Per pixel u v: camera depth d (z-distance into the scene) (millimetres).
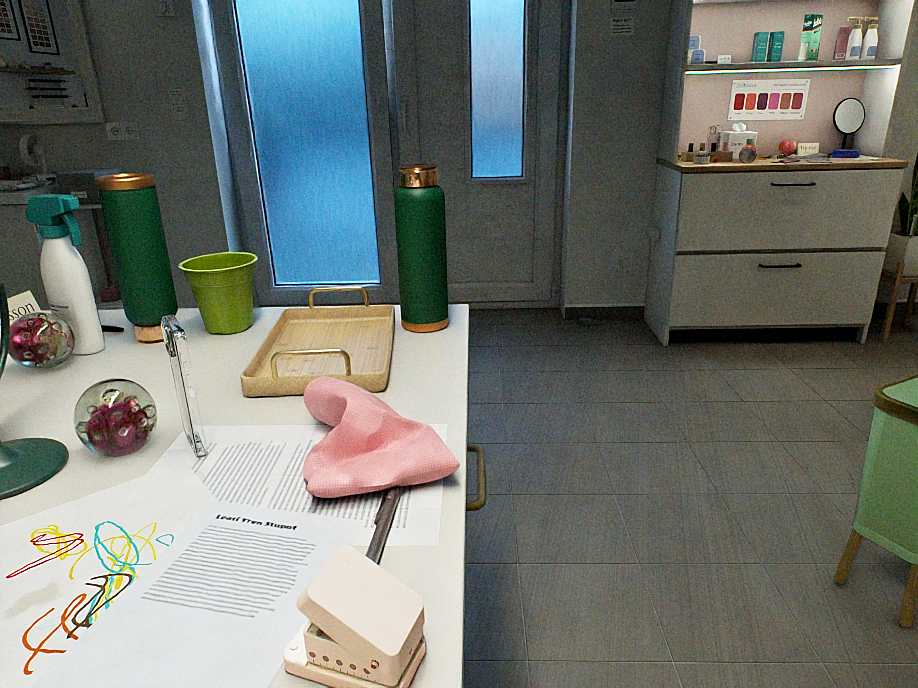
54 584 500
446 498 595
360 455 646
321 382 710
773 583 1544
